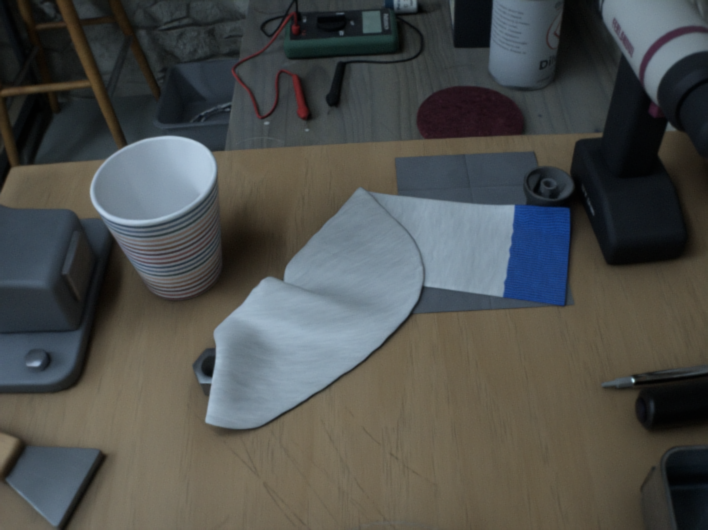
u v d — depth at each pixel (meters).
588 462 0.495
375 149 0.712
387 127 0.921
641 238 0.584
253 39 1.068
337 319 0.568
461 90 0.949
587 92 0.952
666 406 0.487
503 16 0.895
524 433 0.512
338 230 0.632
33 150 2.178
